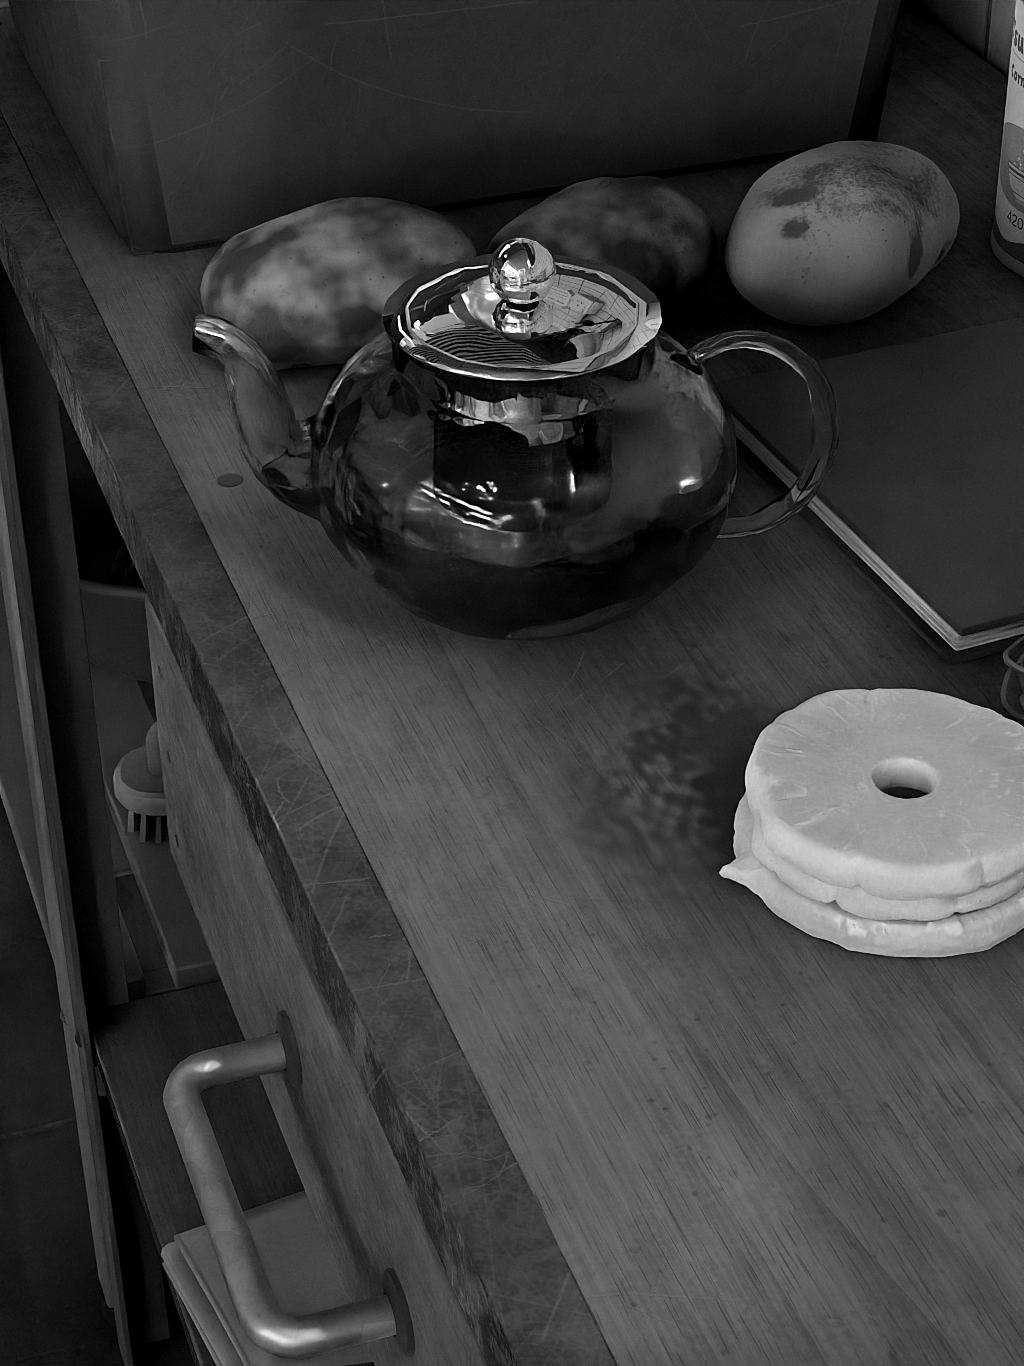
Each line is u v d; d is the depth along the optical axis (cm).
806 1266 55.7
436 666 74.1
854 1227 56.6
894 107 106.8
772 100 100.1
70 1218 173.9
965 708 67.1
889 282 87.2
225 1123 141.4
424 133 95.9
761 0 97.1
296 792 69.3
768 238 86.9
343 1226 70.1
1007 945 64.1
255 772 70.0
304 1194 133.1
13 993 192.2
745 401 83.5
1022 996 62.6
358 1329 63.8
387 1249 64.7
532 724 71.8
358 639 75.3
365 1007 62.4
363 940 64.4
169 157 93.0
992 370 85.1
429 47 93.7
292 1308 126.8
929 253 89.1
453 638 75.3
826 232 86.4
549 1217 56.9
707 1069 60.6
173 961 152.4
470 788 69.5
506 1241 56.2
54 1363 163.7
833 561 78.5
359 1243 68.3
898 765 65.6
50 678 136.1
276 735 71.4
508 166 98.0
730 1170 58.0
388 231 85.4
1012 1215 56.8
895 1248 56.1
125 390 87.4
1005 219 94.1
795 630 75.5
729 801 68.8
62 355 89.6
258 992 75.9
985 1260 55.7
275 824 68.2
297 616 76.3
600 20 95.4
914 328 90.8
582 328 72.1
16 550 128.9
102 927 146.0
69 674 136.3
